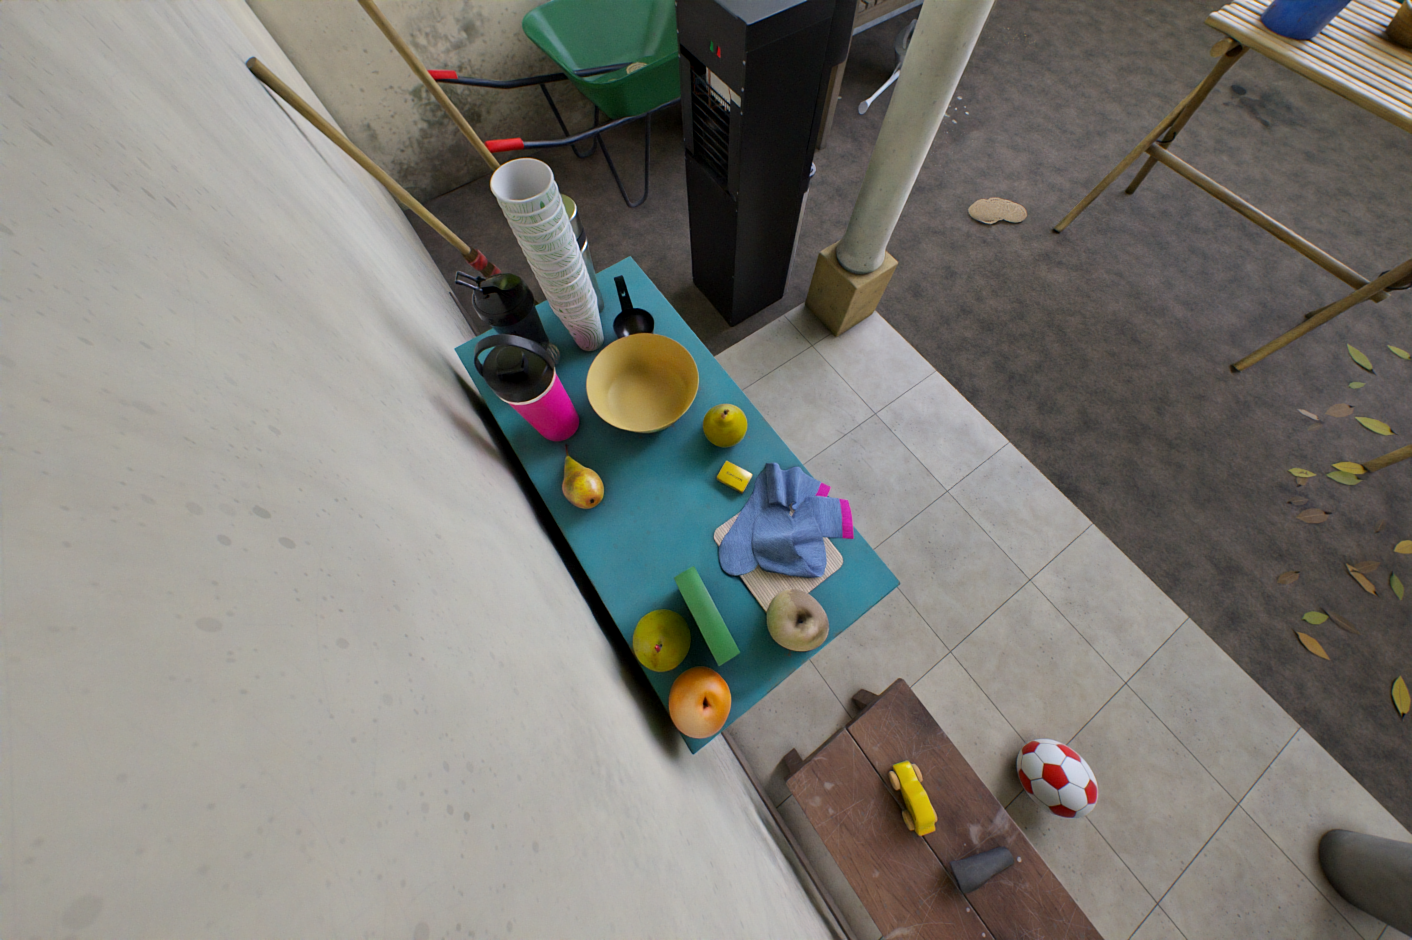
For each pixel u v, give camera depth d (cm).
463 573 37.3
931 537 160.0
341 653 20.6
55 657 11.9
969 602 152.1
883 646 147.1
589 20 190.0
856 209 147.7
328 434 31.1
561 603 58.5
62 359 17.0
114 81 33.6
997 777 134.2
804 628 61.9
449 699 25.7
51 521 13.6
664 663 60.6
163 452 18.5
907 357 187.1
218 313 27.9
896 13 195.3
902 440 173.5
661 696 65.3
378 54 170.8
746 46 99.3
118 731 12.1
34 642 11.7
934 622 149.8
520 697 33.5
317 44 159.9
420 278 126.2
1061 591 153.4
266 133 66.1
